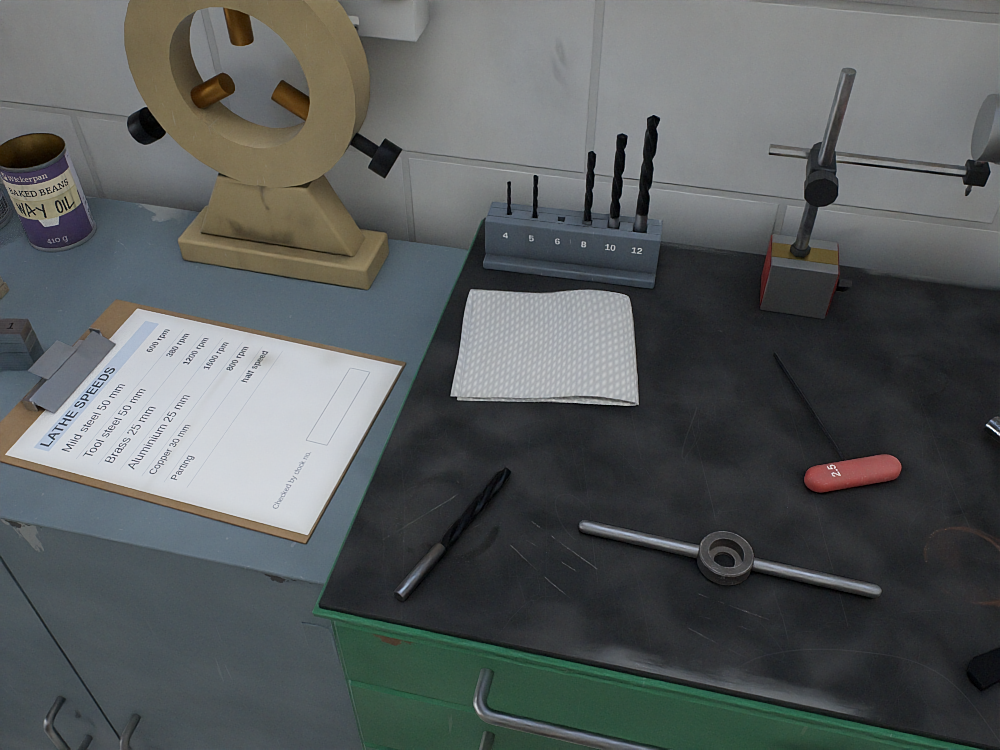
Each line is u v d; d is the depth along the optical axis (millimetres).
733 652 642
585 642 648
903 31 802
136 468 821
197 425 858
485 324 877
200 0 826
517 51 896
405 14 849
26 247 1058
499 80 922
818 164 803
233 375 904
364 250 1001
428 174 1019
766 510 728
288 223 981
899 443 776
